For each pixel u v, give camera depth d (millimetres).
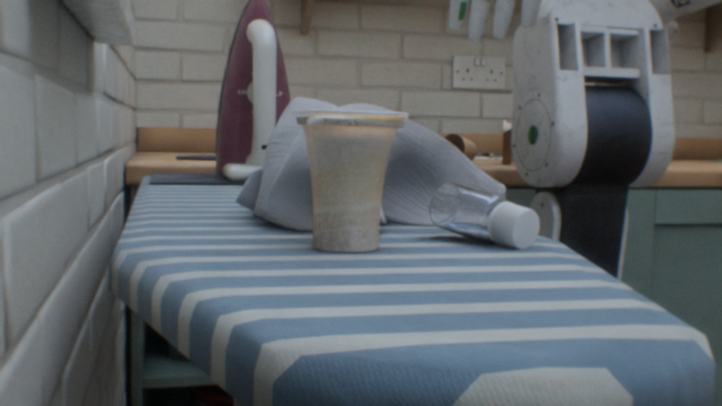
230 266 477
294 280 438
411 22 2165
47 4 545
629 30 1263
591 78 1266
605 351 314
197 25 2047
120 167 1369
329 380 298
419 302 389
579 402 280
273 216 653
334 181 534
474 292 416
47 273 528
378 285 429
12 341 410
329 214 539
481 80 2211
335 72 2135
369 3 2139
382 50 2156
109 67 1100
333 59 2132
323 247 543
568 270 488
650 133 1236
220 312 369
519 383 281
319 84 2128
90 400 833
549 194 1297
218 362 356
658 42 1282
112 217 1164
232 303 380
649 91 1243
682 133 2370
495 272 476
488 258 528
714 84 2380
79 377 731
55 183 594
